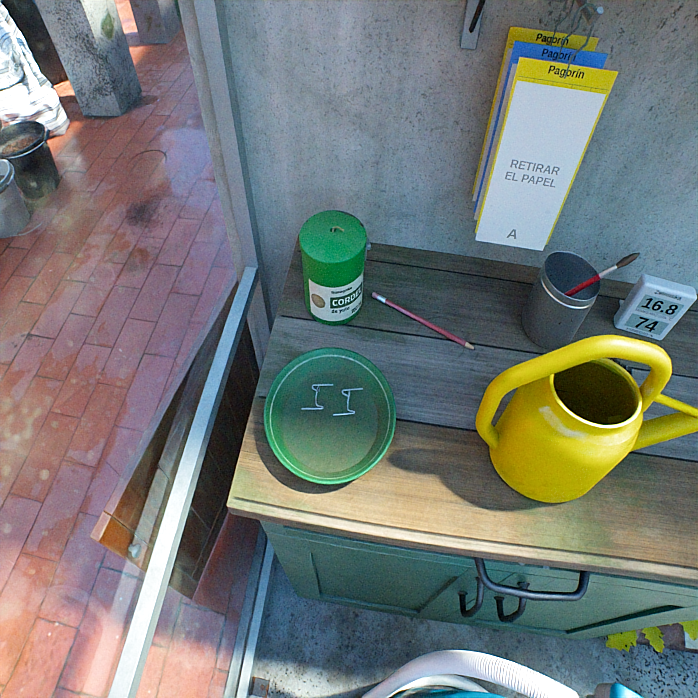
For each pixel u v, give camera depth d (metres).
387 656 1.133
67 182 2.285
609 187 0.581
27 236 2.049
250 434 0.551
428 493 0.511
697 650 1.096
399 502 0.505
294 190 0.687
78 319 1.760
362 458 0.531
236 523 1.330
